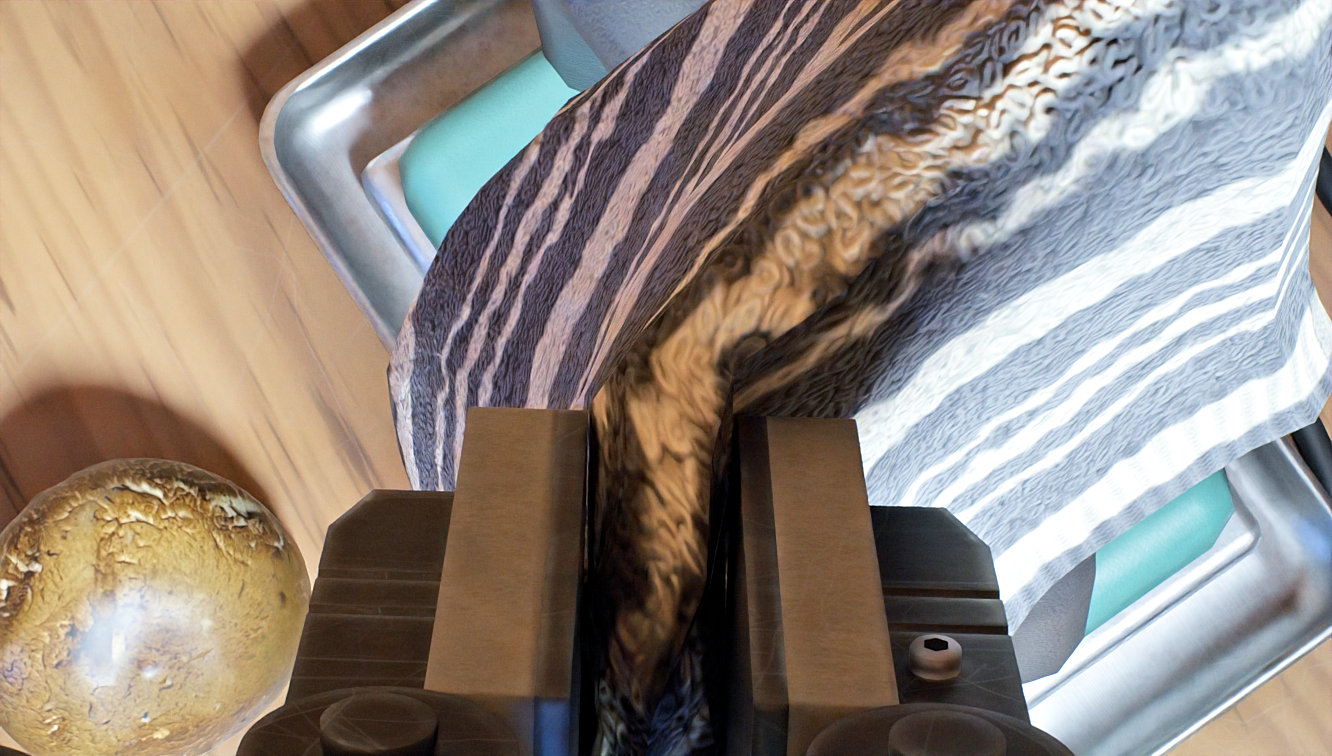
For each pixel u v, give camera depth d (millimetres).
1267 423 237
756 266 167
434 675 137
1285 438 542
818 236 168
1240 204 188
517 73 529
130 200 576
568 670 138
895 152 169
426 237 548
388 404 569
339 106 565
